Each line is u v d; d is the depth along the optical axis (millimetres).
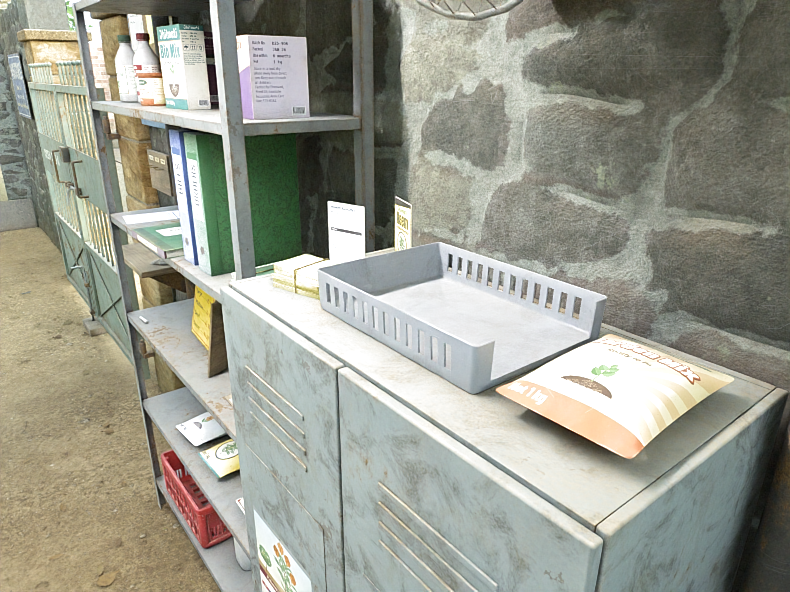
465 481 571
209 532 1966
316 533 901
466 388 670
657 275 826
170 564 2104
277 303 930
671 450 571
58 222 4576
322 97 1415
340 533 834
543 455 563
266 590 1178
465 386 670
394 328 758
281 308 910
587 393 579
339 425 769
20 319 4179
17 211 6473
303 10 1413
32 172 6133
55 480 2534
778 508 654
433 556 642
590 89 854
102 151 1882
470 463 560
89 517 2321
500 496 534
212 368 1631
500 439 587
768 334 726
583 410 564
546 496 512
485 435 594
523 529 519
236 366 1029
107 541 2206
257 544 1156
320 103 1427
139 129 2521
